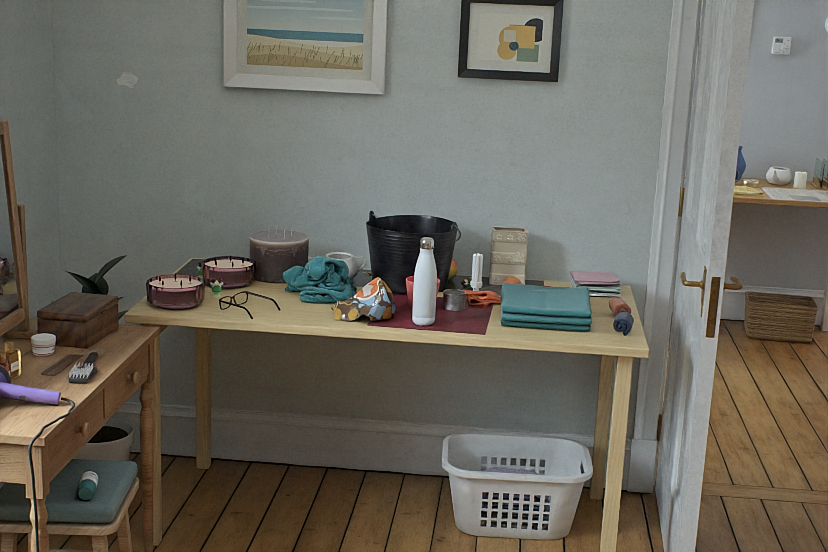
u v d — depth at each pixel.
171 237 4.432
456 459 4.272
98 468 3.391
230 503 4.247
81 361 3.345
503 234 4.159
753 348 6.266
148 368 3.656
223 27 4.226
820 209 6.580
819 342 6.418
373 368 4.481
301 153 4.309
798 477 4.670
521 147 4.229
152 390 3.790
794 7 6.338
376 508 4.256
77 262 4.491
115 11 4.249
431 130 4.244
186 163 4.359
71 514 3.153
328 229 4.368
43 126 4.264
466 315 3.820
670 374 4.249
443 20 4.148
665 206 4.210
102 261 4.481
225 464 4.570
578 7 4.094
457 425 4.504
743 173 6.573
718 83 3.583
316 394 4.528
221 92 4.283
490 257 4.194
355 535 4.050
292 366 4.510
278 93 4.265
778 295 6.577
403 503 4.304
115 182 4.402
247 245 4.412
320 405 4.537
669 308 4.318
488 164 4.254
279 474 4.502
